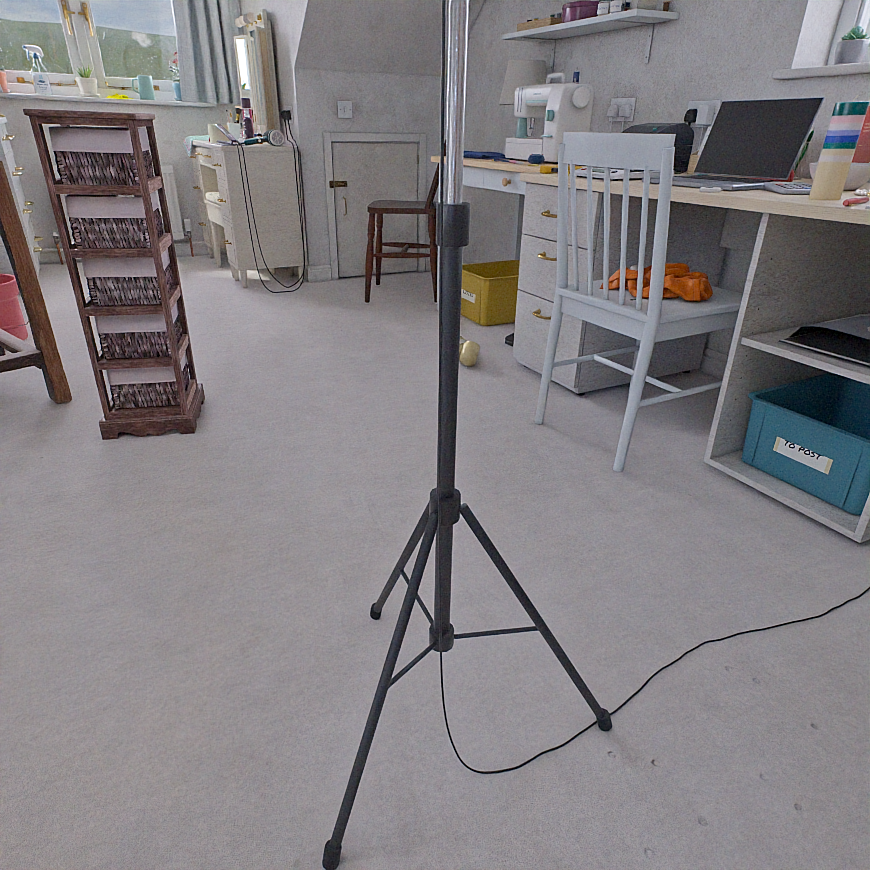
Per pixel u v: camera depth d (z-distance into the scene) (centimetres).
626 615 131.6
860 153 186.1
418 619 129.4
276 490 173.7
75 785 97.3
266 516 162.3
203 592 136.0
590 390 237.0
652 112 262.6
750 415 178.8
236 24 383.6
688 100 247.1
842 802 97.0
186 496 170.4
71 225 177.3
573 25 263.7
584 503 170.1
